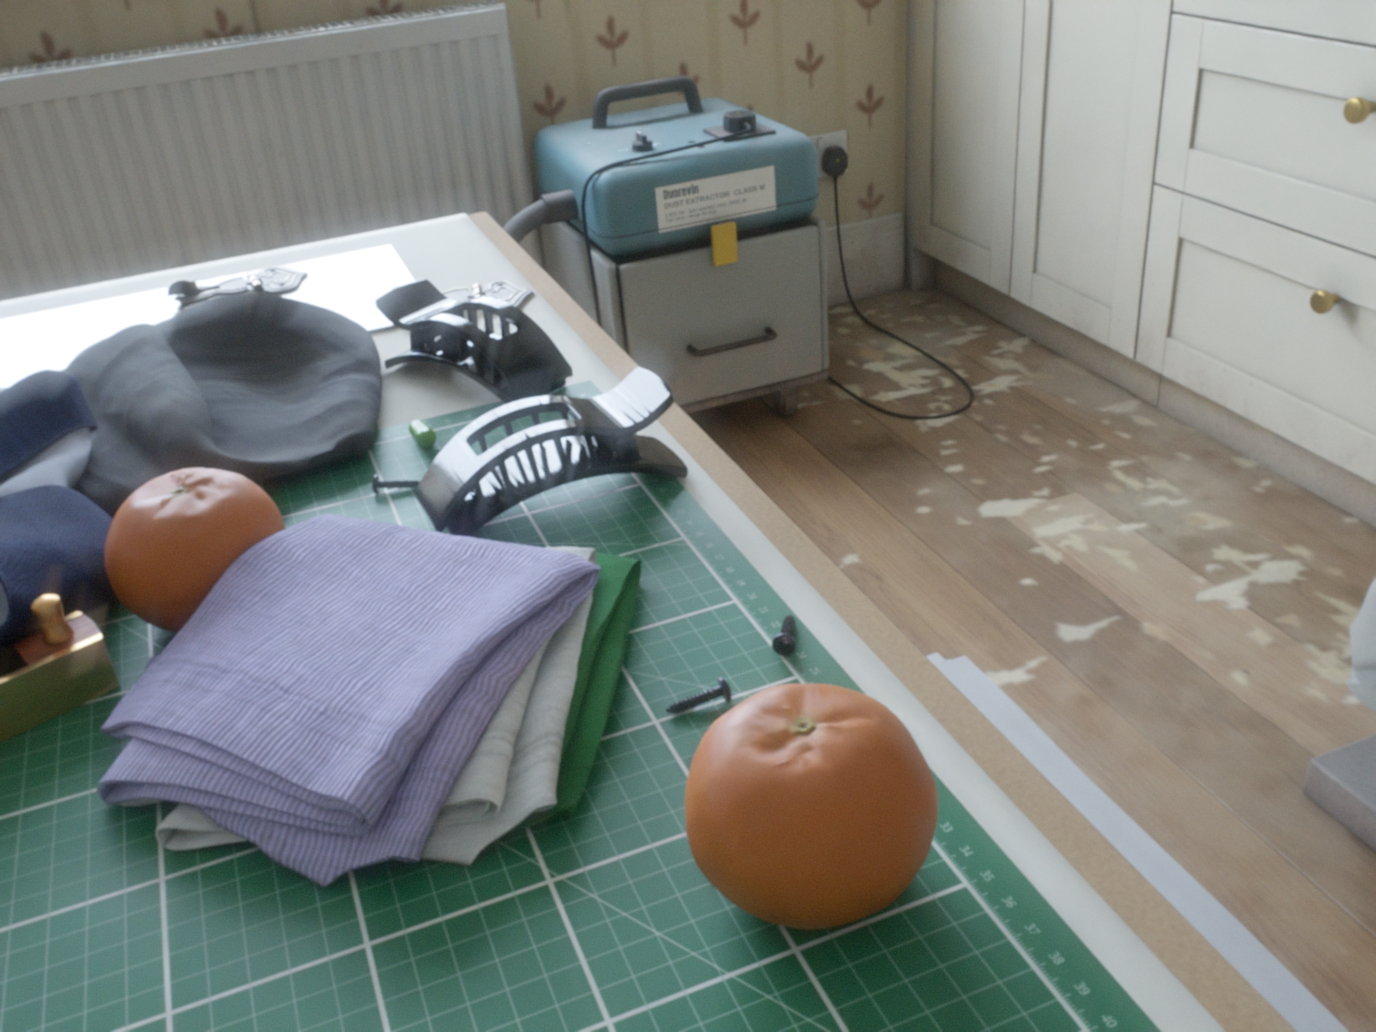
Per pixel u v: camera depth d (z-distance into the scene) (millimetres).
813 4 2422
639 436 559
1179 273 1973
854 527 1924
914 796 308
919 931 321
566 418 537
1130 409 2185
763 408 2309
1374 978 1164
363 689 379
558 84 2310
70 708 431
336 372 639
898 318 2627
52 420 559
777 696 325
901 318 2626
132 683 442
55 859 369
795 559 483
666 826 361
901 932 321
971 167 2432
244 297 672
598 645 423
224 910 347
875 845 299
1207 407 2067
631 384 541
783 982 311
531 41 2259
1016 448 2099
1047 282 2286
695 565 479
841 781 300
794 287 2089
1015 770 374
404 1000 316
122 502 541
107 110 1970
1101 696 1538
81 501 502
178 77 1985
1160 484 1958
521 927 333
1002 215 2364
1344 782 1311
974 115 2380
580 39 2289
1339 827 1325
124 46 2029
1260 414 1878
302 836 354
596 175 1934
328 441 572
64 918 349
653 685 418
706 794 313
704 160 1958
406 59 2099
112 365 620
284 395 636
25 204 1985
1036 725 1499
